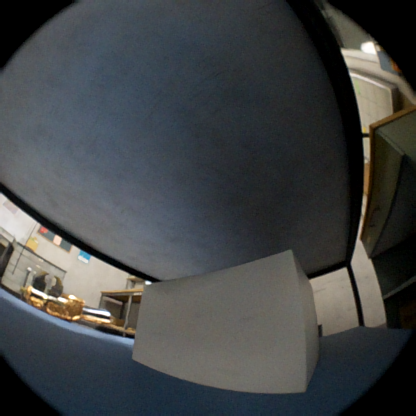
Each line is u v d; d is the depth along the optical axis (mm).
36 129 309
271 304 212
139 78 255
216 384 174
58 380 73
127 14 143
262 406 94
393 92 285
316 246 696
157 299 371
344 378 92
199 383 189
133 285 3622
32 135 321
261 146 362
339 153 336
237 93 276
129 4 126
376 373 56
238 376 168
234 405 106
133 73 245
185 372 215
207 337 240
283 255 243
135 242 747
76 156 397
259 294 233
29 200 566
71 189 501
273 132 331
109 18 142
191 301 308
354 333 395
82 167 428
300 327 165
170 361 246
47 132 324
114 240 754
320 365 188
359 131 245
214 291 289
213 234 650
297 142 339
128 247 795
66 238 747
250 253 757
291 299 197
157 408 91
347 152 327
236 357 190
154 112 315
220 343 220
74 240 788
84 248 818
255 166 406
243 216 558
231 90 272
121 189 494
